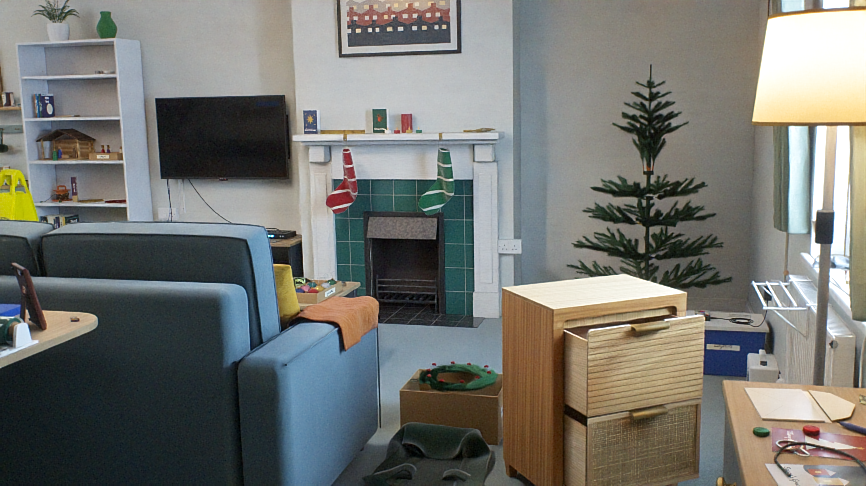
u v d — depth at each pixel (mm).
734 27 5090
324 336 2818
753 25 5062
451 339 4923
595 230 5489
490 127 5252
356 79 5418
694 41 5158
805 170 3182
